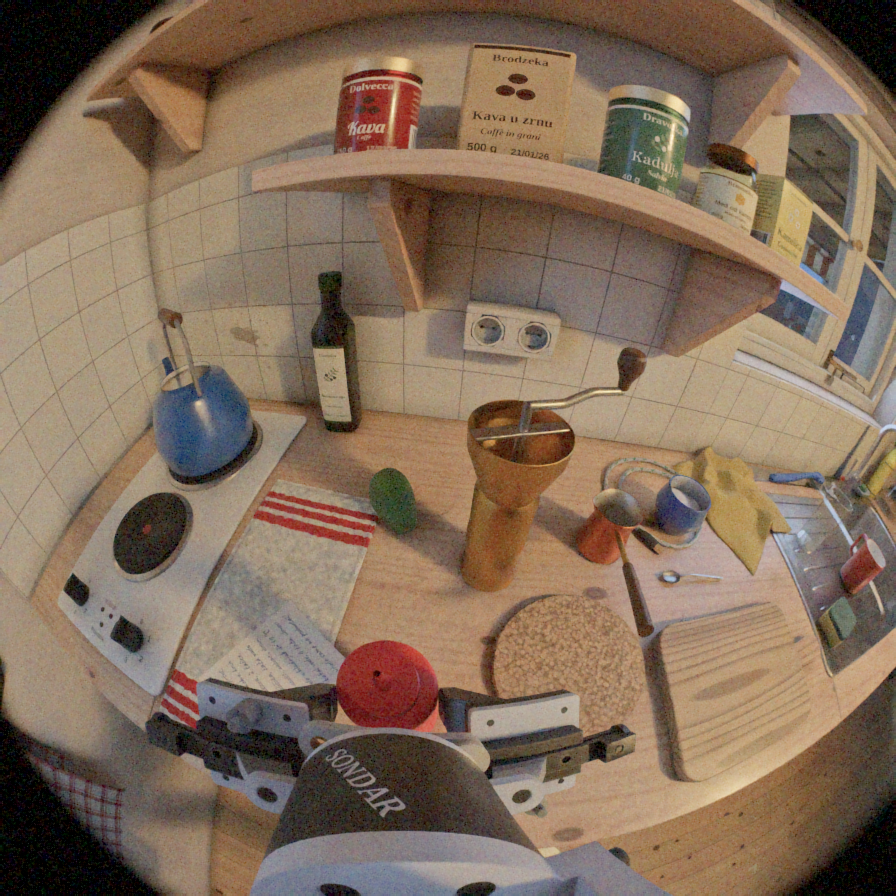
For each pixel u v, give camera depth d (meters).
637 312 0.452
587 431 0.601
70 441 0.272
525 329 0.461
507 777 0.066
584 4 0.117
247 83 0.208
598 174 0.184
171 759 0.336
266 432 0.510
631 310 0.451
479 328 0.464
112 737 0.189
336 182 0.220
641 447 0.608
